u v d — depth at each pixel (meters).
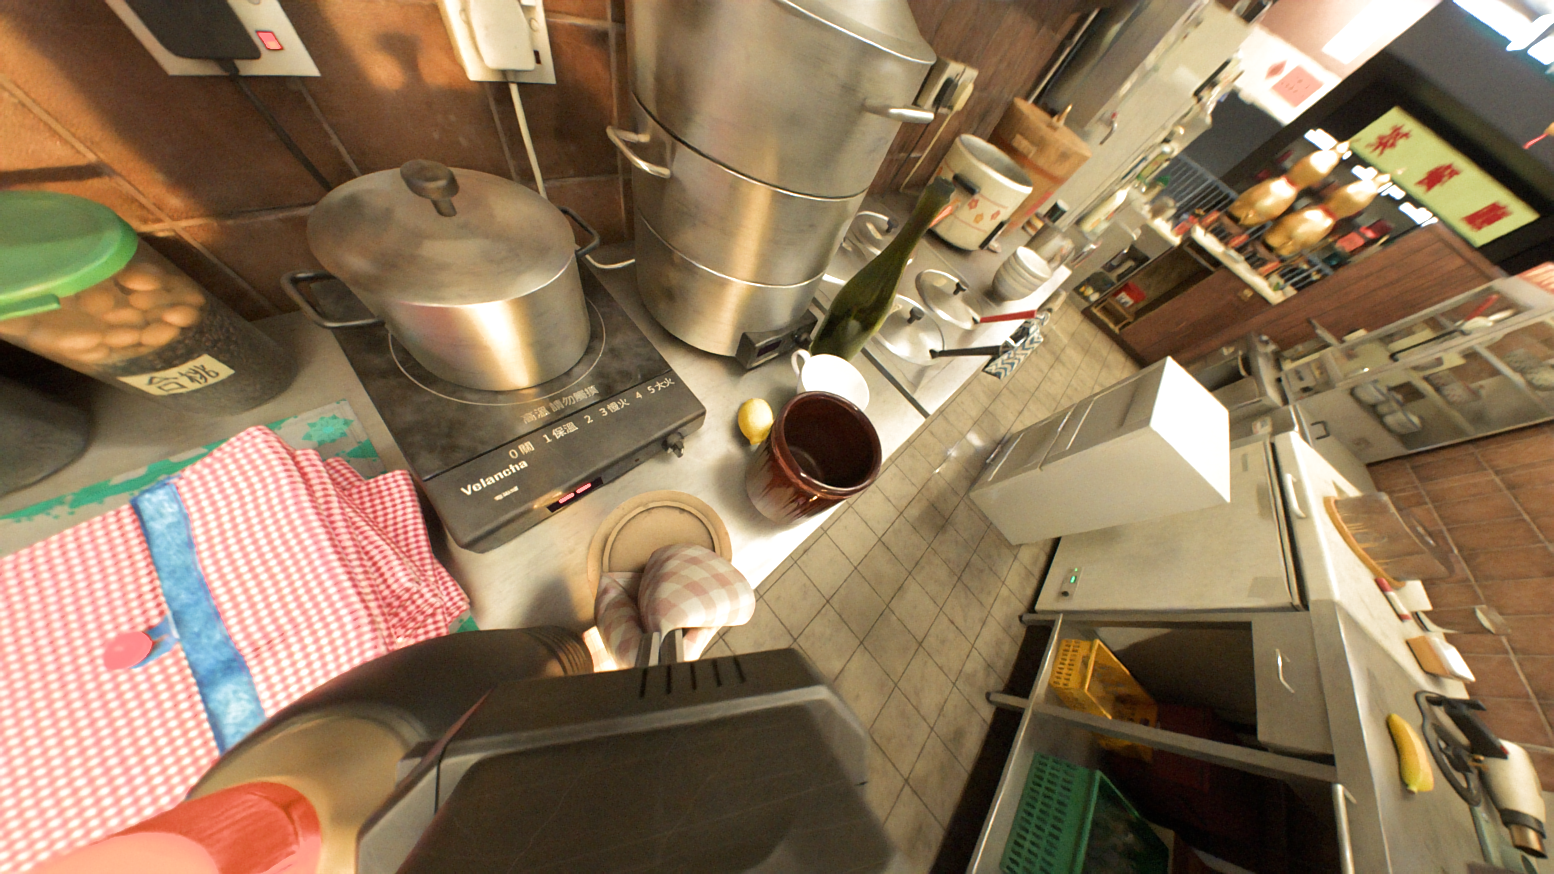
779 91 0.247
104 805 0.162
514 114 0.370
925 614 1.357
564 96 0.386
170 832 0.059
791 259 0.382
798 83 0.243
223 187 0.279
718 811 0.056
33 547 0.191
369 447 0.335
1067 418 1.657
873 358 0.655
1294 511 0.988
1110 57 1.059
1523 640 0.810
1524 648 0.800
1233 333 2.119
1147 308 3.182
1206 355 2.231
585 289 0.432
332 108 0.287
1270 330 2.003
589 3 0.340
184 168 0.259
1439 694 0.683
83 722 0.170
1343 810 0.519
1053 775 1.031
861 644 1.226
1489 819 0.571
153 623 0.191
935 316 0.792
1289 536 0.987
